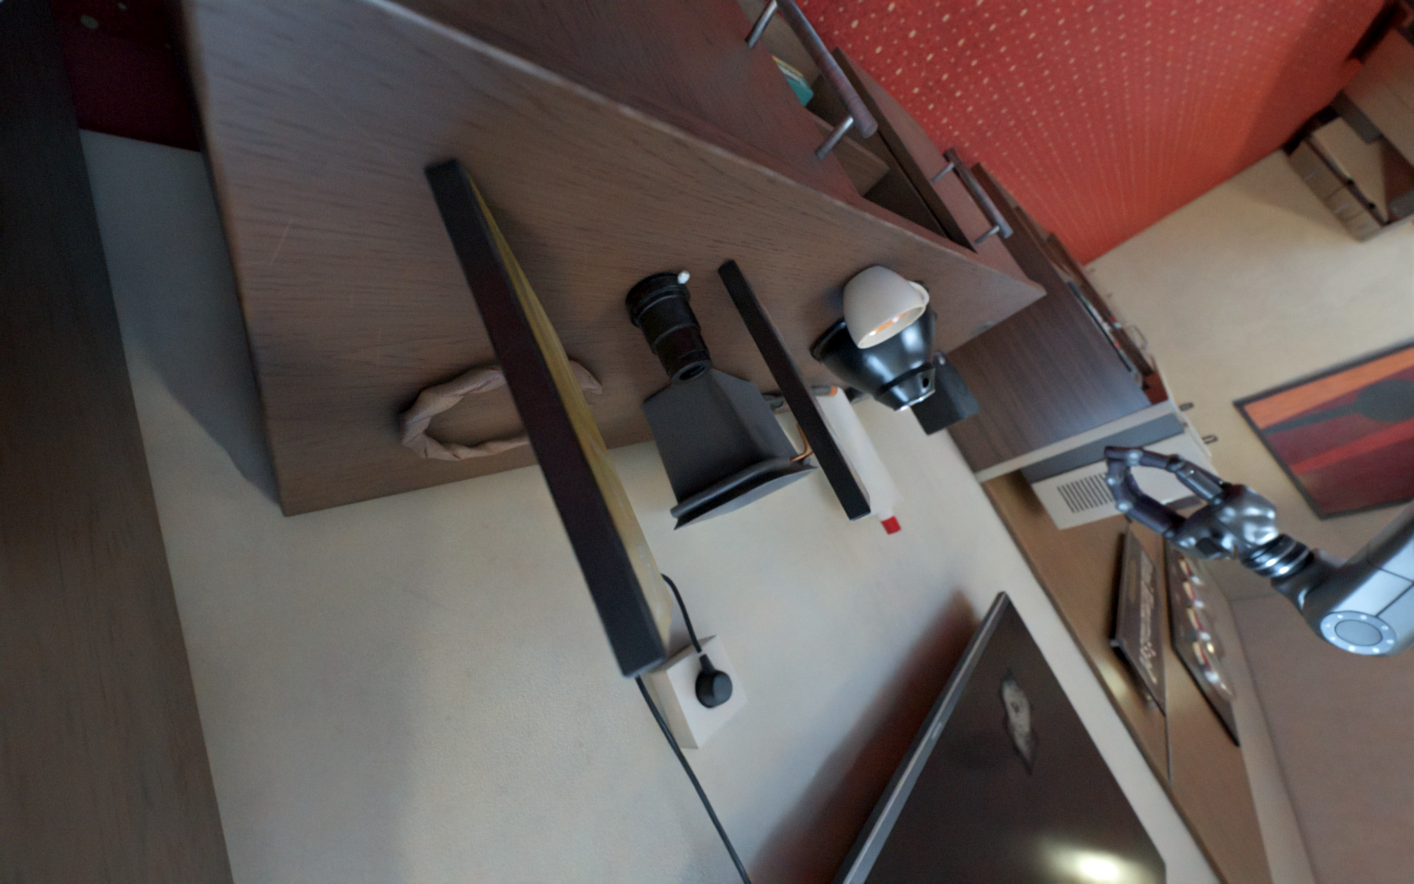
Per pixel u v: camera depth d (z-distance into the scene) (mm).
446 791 365
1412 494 2739
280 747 323
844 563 806
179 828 214
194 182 450
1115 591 1666
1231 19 1289
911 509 1045
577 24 208
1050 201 1984
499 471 488
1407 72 1668
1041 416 1232
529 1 190
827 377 757
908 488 1082
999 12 909
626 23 244
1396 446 2747
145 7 447
